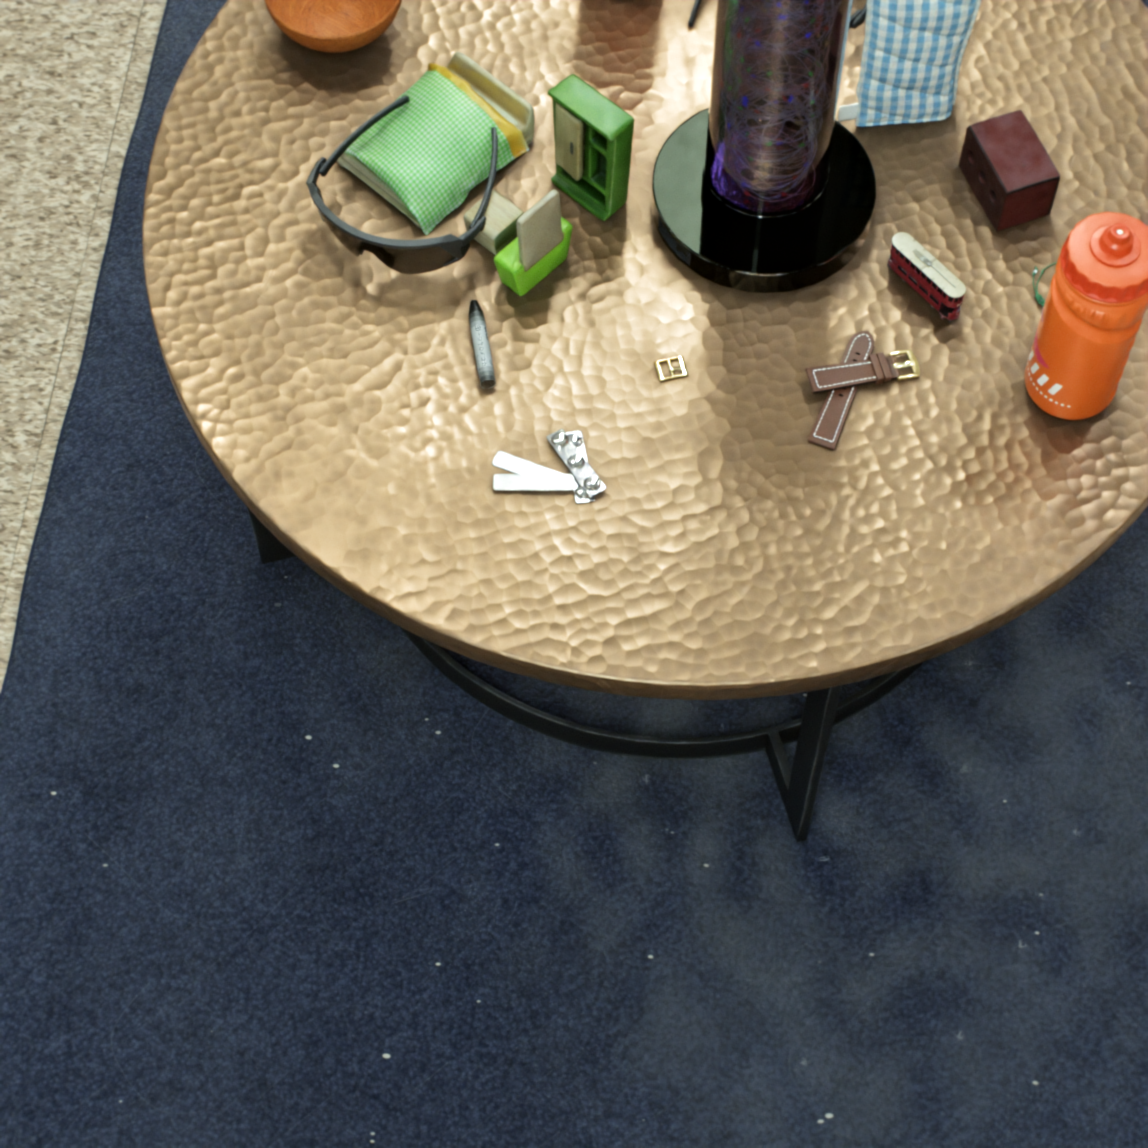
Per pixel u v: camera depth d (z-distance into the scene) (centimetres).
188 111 192.0
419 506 173.6
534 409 177.8
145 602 218.4
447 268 184.3
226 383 178.8
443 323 181.7
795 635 168.4
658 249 185.3
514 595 169.9
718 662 167.3
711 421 177.4
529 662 167.3
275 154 189.8
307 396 178.3
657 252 185.2
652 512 173.4
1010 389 179.0
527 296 183.0
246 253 184.9
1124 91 193.6
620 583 170.4
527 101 192.7
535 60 194.9
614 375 179.4
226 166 189.2
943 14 179.8
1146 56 195.5
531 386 178.9
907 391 178.8
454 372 179.5
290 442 176.3
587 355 180.3
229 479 176.0
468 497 174.0
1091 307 163.8
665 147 187.1
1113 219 164.0
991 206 185.6
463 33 196.3
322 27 195.5
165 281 183.5
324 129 191.2
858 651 167.8
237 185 188.3
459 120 186.6
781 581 170.6
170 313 182.0
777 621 169.0
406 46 195.6
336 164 189.4
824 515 173.4
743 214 181.4
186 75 193.9
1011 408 178.1
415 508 173.5
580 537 172.3
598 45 195.8
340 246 185.3
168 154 189.8
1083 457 176.0
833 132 188.0
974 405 178.2
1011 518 173.3
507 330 181.4
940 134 191.3
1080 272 162.0
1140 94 193.5
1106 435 177.0
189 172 188.9
